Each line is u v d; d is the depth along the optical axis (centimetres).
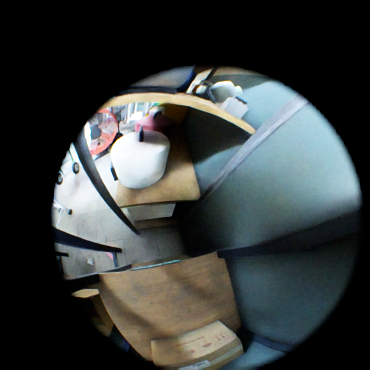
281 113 9.3
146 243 77.9
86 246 19.4
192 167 56.5
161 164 33.1
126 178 27.7
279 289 19.4
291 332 9.3
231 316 30.2
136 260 68.6
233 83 13.0
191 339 16.9
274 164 18.6
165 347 11.3
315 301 8.3
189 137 60.5
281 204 19.5
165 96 6.0
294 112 6.8
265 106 12.2
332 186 7.5
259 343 14.8
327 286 7.0
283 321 14.4
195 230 67.6
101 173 66.3
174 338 16.9
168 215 78.9
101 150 59.1
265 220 24.1
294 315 12.1
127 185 31.7
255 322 25.0
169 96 6.3
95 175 12.7
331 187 7.8
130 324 13.3
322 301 6.4
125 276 20.8
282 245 16.0
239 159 27.2
